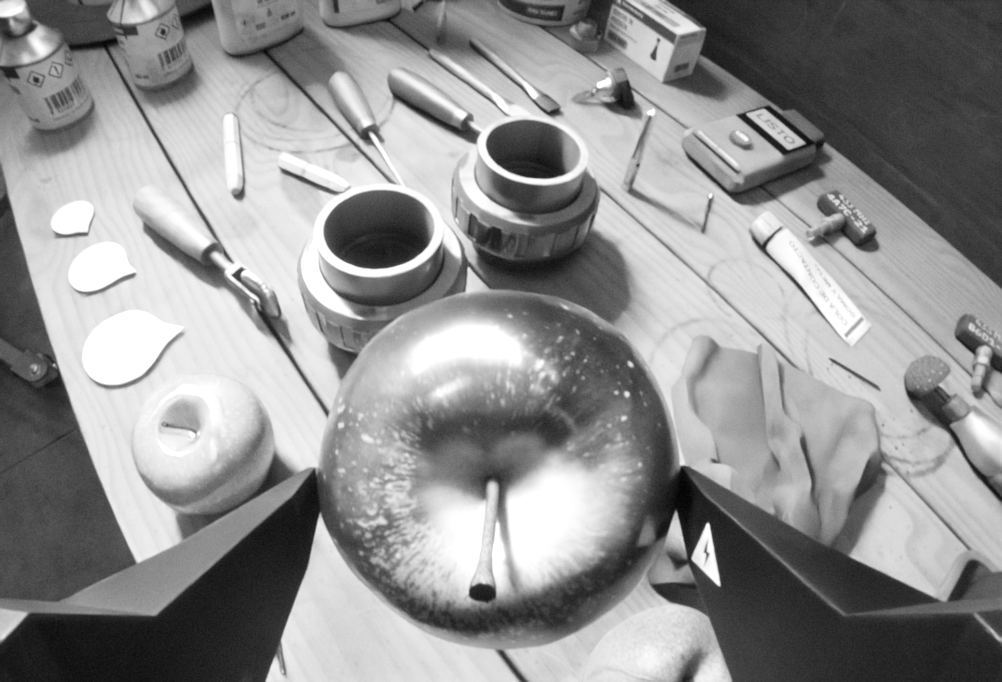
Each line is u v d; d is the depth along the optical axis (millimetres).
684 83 593
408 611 105
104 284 385
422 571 100
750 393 388
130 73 510
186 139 479
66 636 53
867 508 350
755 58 601
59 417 1227
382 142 491
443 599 99
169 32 481
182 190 444
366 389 110
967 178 477
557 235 375
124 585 74
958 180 485
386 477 102
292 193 451
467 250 433
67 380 346
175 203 400
